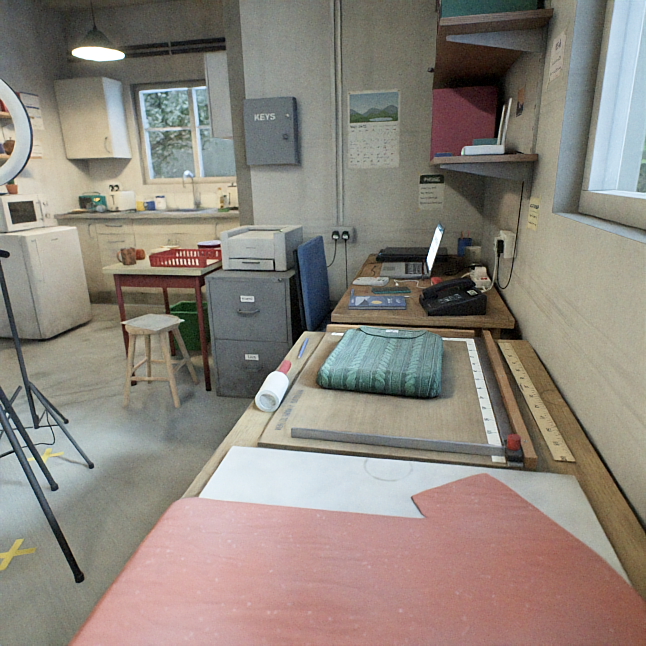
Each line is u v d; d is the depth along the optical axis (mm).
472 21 1354
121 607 559
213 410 2582
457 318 1603
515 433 886
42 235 3604
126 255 2711
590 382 964
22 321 3691
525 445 833
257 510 716
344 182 2840
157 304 4704
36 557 1607
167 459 2145
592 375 955
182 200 4860
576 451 871
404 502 731
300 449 892
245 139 2791
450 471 803
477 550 629
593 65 1179
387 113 2677
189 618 543
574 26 1163
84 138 4549
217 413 2548
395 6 2513
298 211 2949
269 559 624
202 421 2469
